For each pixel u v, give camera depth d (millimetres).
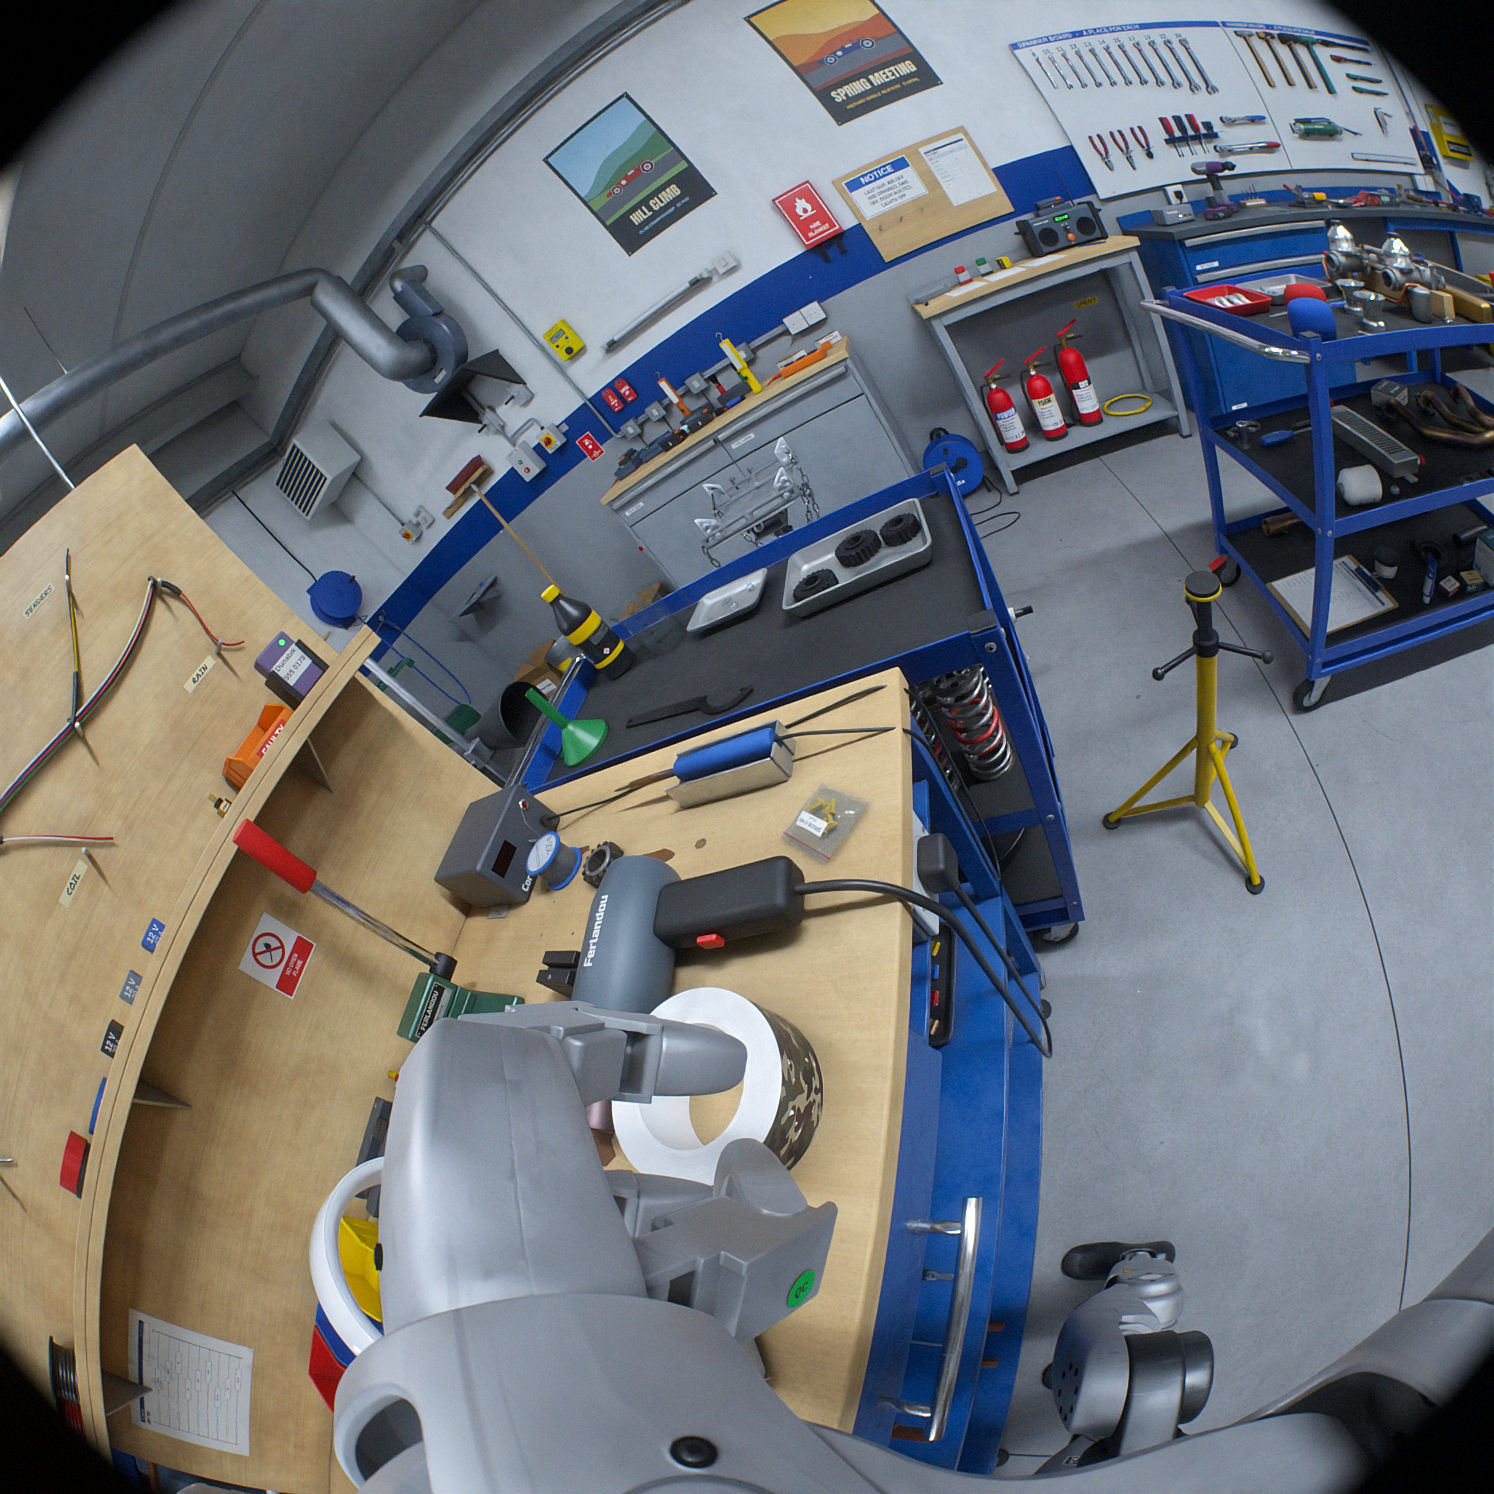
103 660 312
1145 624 1348
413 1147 60
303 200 1260
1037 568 1763
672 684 886
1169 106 693
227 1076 338
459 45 809
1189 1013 772
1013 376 1996
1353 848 687
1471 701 547
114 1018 255
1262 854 834
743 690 740
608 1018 150
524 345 2187
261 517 2520
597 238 1750
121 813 317
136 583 348
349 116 909
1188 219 994
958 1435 258
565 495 2879
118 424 1356
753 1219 91
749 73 1080
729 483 2275
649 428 2520
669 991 382
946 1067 588
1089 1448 129
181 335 928
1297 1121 510
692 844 484
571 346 2147
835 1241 217
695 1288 71
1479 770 490
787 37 914
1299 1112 517
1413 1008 443
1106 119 884
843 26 837
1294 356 415
